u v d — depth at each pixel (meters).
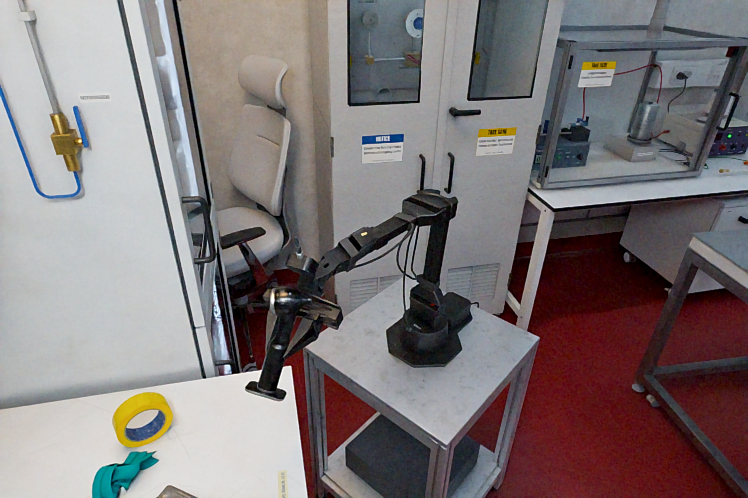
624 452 1.880
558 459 1.849
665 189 2.202
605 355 2.341
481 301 2.474
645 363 2.060
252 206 2.516
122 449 1.005
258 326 2.480
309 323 0.832
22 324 1.023
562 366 2.273
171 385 1.156
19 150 0.853
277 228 2.197
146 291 1.050
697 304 2.703
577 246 3.175
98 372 1.129
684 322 2.566
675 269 2.664
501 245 2.317
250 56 2.049
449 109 1.904
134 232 0.977
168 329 1.113
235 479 0.952
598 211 2.970
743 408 2.076
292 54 2.188
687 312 2.639
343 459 1.666
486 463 1.662
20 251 0.944
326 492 1.688
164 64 1.301
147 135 0.891
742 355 2.357
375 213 2.070
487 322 1.442
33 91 0.812
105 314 1.056
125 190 0.930
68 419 1.067
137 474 0.957
